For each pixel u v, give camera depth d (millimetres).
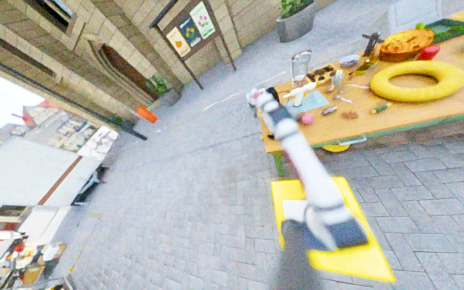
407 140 803
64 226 3939
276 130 266
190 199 1760
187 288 1139
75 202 3684
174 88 5162
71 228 3508
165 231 1658
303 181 235
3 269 2165
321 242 285
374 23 954
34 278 2406
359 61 737
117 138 7742
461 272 542
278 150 683
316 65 2029
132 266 1598
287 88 937
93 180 3615
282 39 3180
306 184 228
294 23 2686
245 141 1863
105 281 1683
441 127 745
